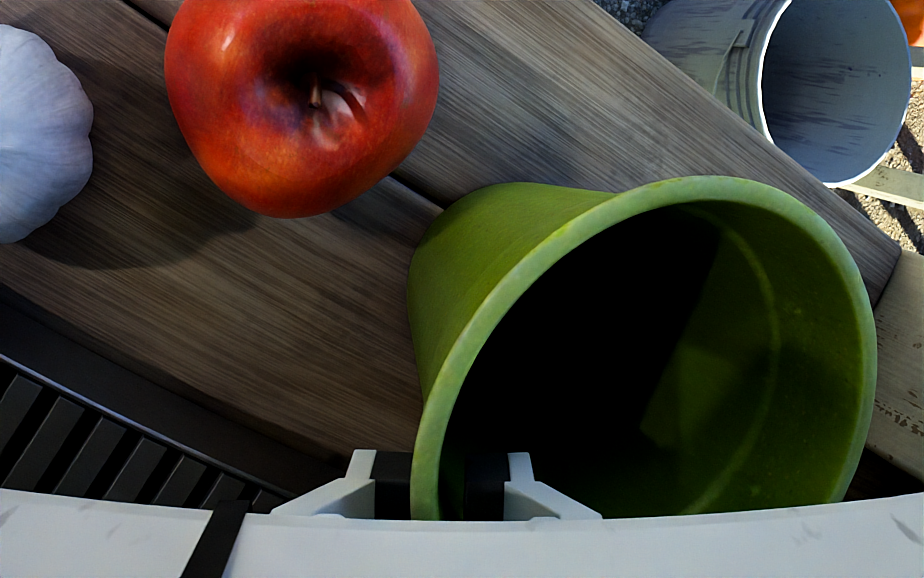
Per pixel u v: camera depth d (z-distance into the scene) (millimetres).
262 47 167
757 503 174
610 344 242
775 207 157
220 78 163
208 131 167
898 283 320
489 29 250
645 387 221
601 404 225
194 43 167
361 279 232
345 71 179
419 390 238
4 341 172
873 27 1107
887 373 296
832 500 164
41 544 90
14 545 89
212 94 163
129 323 204
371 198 234
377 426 232
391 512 138
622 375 230
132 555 91
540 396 235
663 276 228
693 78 1112
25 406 168
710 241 196
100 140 203
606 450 207
